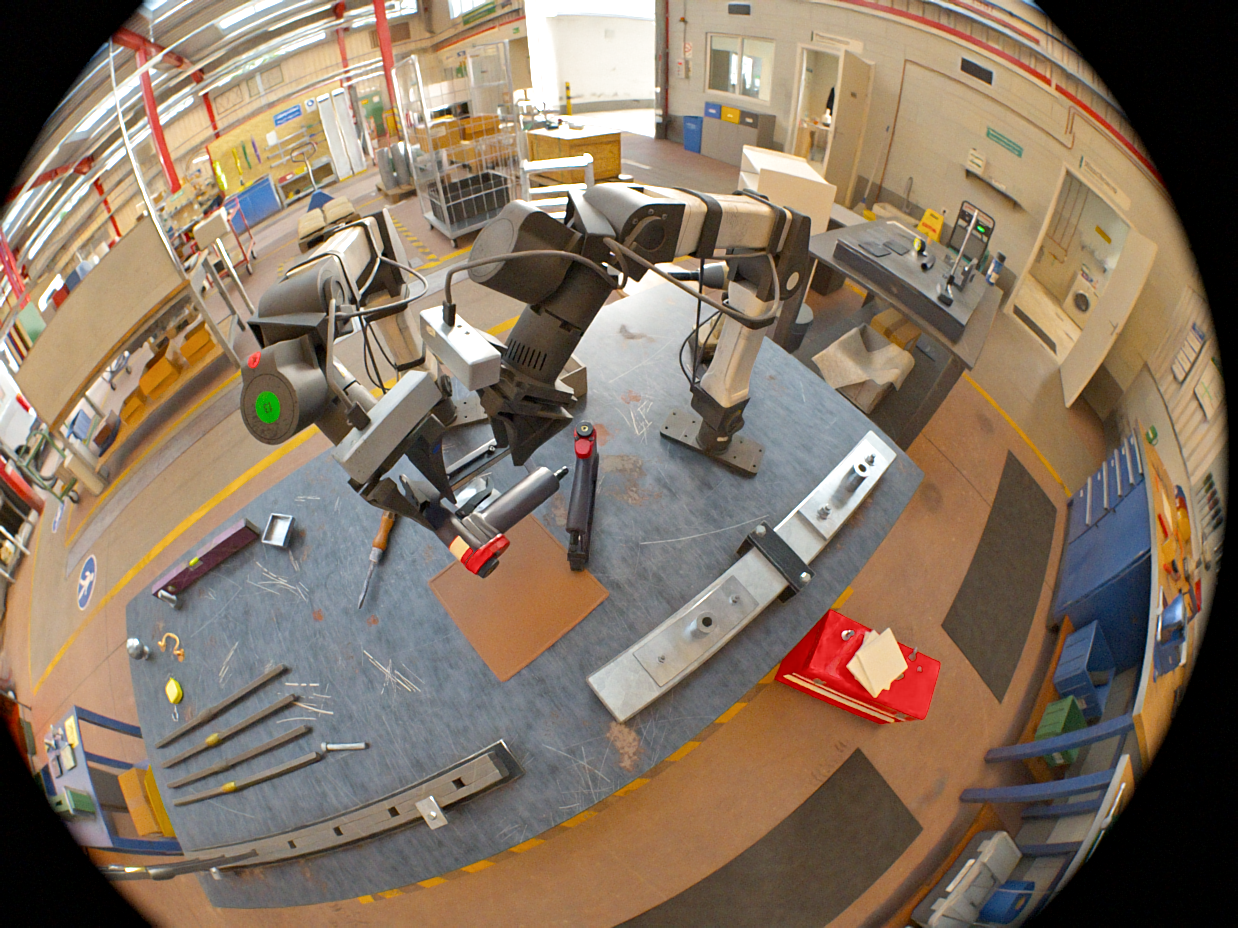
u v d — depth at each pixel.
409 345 0.600
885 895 0.525
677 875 0.785
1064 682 0.631
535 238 0.261
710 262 2.633
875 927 0.424
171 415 2.131
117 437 1.764
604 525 0.680
